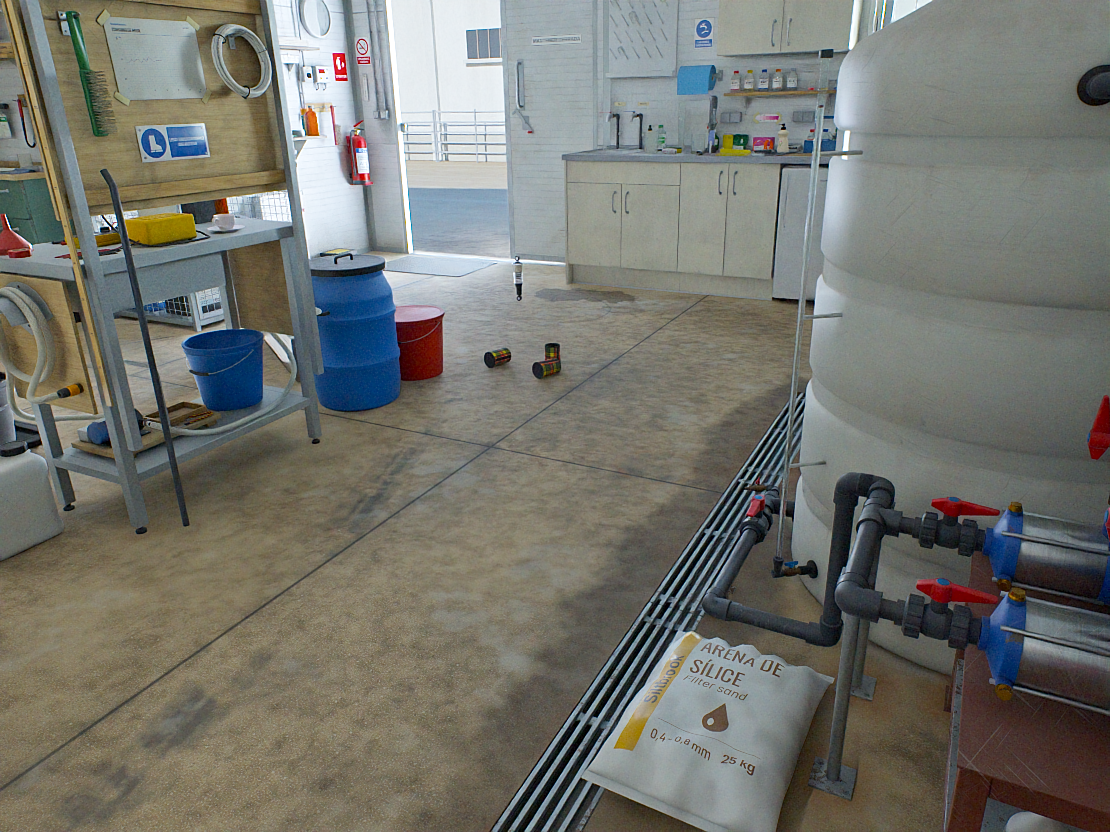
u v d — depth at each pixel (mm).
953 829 1184
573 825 1641
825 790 1570
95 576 2346
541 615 2117
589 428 3300
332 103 6601
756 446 3106
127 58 2282
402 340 3821
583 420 3383
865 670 1894
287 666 1951
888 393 1777
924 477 1756
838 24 4755
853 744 1683
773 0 4870
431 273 6290
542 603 2167
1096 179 1425
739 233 5141
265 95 2720
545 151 6281
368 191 7108
